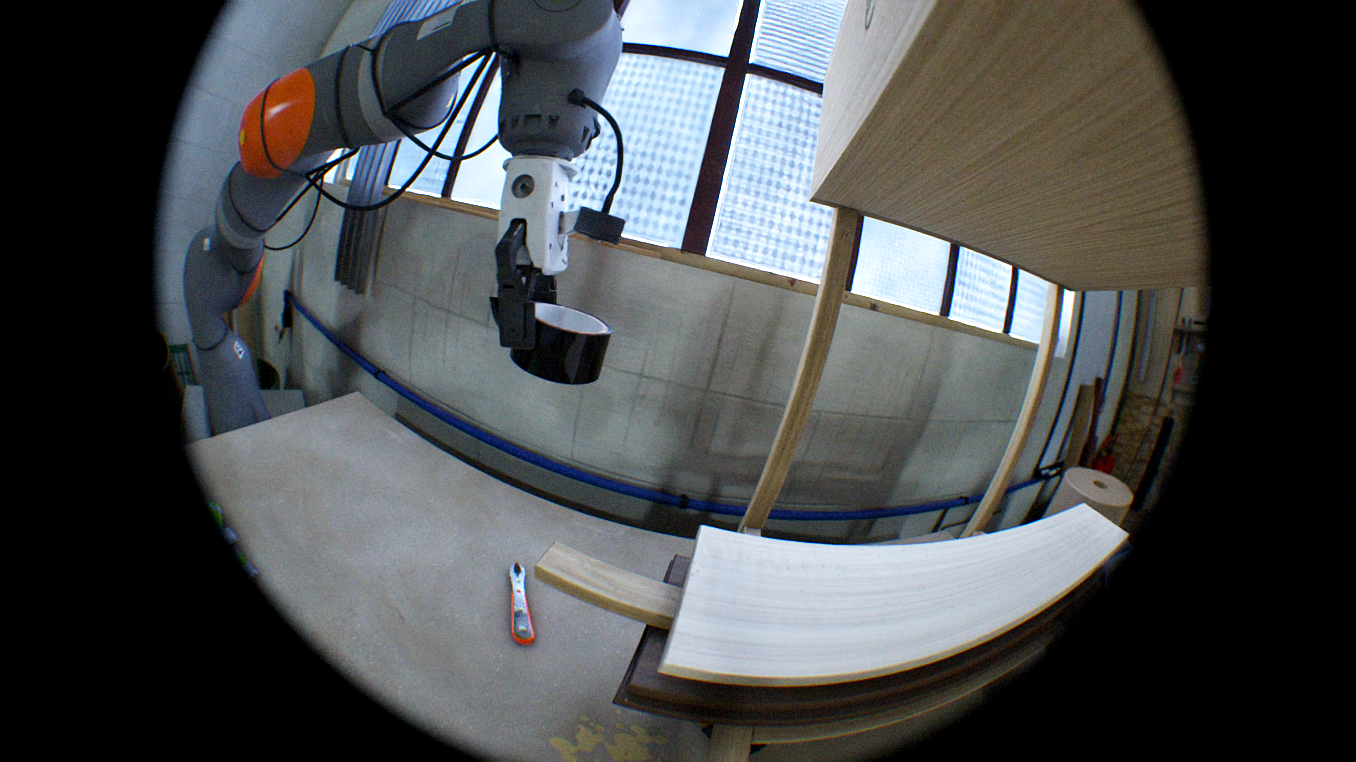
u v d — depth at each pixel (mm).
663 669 79
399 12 554
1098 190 80
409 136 244
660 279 581
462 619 147
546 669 126
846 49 223
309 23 468
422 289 597
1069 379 516
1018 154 114
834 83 275
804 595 137
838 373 567
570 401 581
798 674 68
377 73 181
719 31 688
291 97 123
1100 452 397
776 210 674
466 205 668
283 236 632
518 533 330
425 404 560
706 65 686
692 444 573
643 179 684
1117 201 69
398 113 220
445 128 222
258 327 620
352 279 541
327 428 290
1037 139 92
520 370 585
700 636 103
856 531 554
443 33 185
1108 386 505
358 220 533
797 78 659
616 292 583
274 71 402
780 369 571
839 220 334
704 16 690
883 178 229
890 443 559
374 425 386
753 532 317
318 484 180
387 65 184
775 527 562
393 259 602
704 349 576
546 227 254
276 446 159
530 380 584
